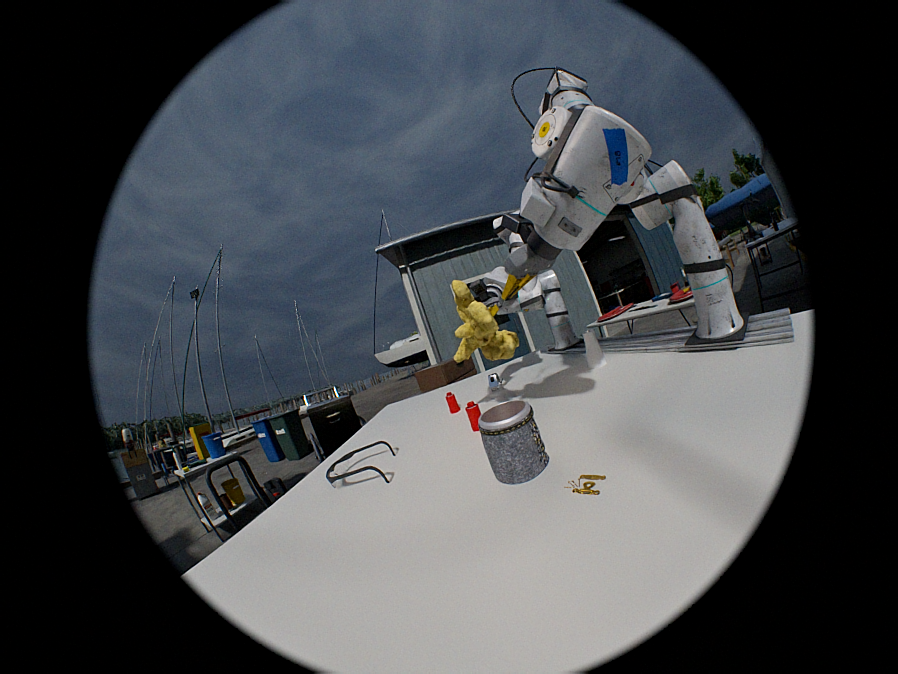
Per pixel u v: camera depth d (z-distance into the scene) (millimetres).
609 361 565
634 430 221
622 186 146
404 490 323
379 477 394
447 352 3585
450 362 2237
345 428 2024
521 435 259
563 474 227
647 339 489
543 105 327
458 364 2338
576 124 135
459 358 563
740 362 106
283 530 177
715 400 121
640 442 189
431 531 198
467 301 523
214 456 869
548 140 193
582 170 157
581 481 194
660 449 149
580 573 69
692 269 240
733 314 150
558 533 131
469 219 3425
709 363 191
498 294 712
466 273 3759
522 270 310
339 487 362
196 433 1934
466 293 506
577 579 64
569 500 173
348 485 370
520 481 251
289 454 2589
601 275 9659
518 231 317
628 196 227
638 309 1420
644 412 242
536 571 93
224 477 1580
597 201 173
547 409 474
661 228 4271
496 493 249
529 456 254
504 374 1112
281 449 2762
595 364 574
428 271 3740
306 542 161
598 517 123
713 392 135
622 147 108
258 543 116
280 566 88
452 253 3802
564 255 3917
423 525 214
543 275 1051
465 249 3815
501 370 1261
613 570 52
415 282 3710
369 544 177
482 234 3876
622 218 4338
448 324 3640
